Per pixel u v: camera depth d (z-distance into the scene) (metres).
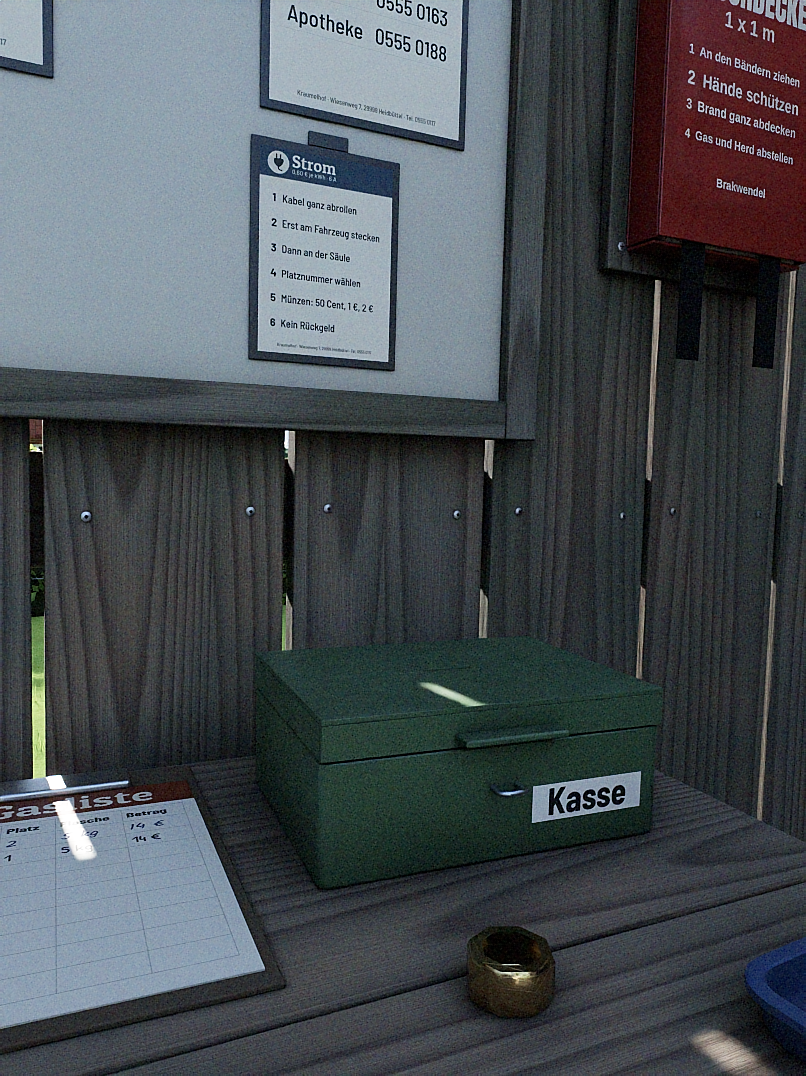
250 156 0.561
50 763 0.554
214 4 0.543
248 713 0.611
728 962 0.346
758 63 0.697
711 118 0.680
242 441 0.592
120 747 0.573
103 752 0.568
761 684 0.842
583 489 0.725
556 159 0.685
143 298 0.539
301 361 0.586
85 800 0.484
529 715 0.429
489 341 0.653
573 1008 0.313
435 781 0.411
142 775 0.527
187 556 0.582
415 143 0.612
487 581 0.695
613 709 0.450
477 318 0.647
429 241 0.624
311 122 0.578
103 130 0.521
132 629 0.570
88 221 0.522
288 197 0.572
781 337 0.814
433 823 0.413
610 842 0.455
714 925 0.374
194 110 0.543
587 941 0.363
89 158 0.519
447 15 0.612
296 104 0.569
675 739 0.798
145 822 0.456
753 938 0.364
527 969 0.306
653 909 0.386
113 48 0.520
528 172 0.642
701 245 0.693
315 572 0.625
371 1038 0.294
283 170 0.569
